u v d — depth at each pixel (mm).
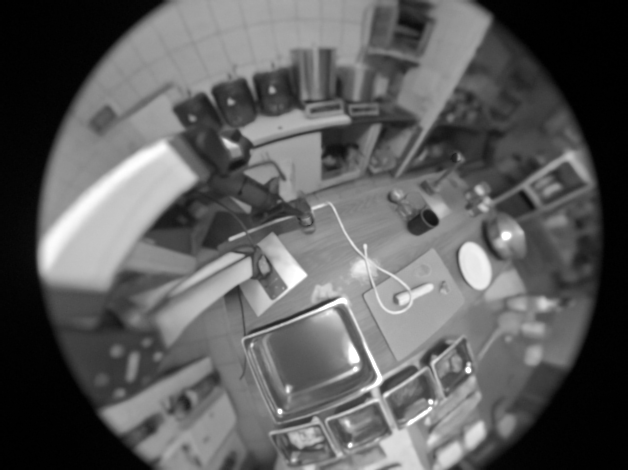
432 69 641
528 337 271
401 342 315
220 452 421
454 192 545
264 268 320
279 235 467
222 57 501
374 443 188
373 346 326
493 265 393
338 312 366
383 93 1122
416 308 349
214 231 1493
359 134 1215
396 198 478
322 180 1466
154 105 508
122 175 55
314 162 1168
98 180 420
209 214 1612
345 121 870
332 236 462
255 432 680
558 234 445
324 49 488
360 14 432
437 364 268
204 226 1540
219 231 1490
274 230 475
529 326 264
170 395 434
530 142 1300
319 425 221
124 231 62
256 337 289
